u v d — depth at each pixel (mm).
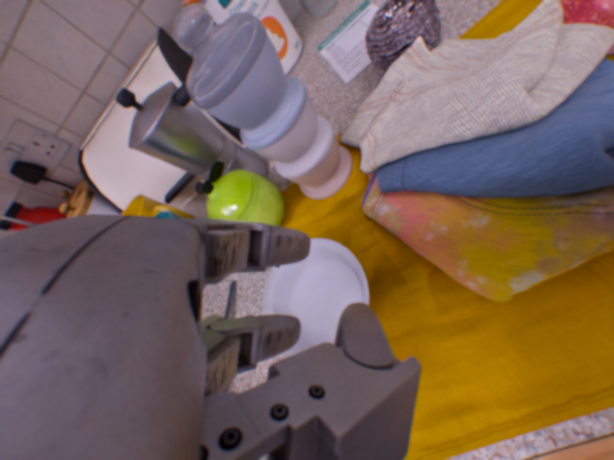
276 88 168
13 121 461
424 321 175
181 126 250
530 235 126
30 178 518
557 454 121
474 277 145
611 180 105
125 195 435
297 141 198
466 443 141
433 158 170
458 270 153
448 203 163
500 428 135
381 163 205
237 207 237
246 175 250
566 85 139
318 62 388
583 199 121
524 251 126
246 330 123
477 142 157
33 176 517
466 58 207
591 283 135
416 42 223
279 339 133
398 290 192
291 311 212
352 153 274
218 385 101
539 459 123
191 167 289
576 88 148
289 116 180
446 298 172
